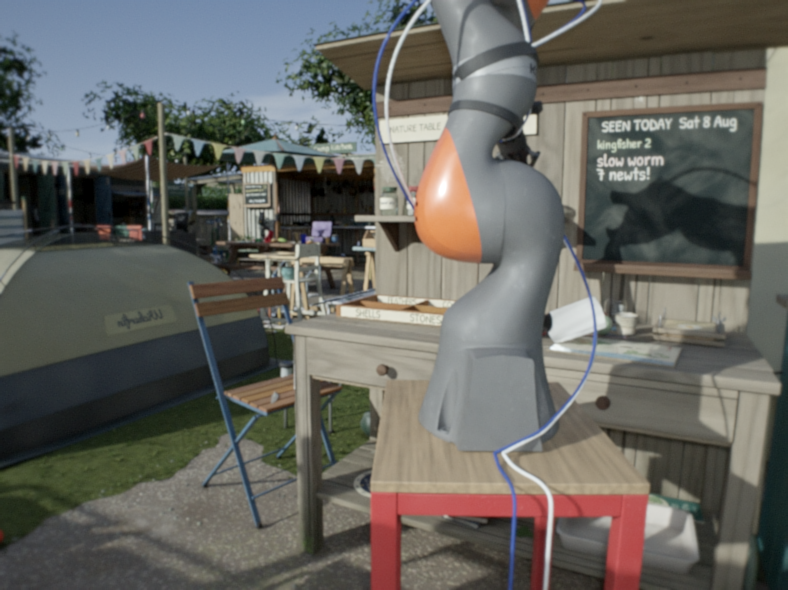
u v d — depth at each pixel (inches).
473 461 30.15
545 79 68.93
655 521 60.17
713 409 44.66
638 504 27.46
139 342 120.82
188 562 66.39
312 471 66.94
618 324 59.98
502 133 32.53
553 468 29.23
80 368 107.33
